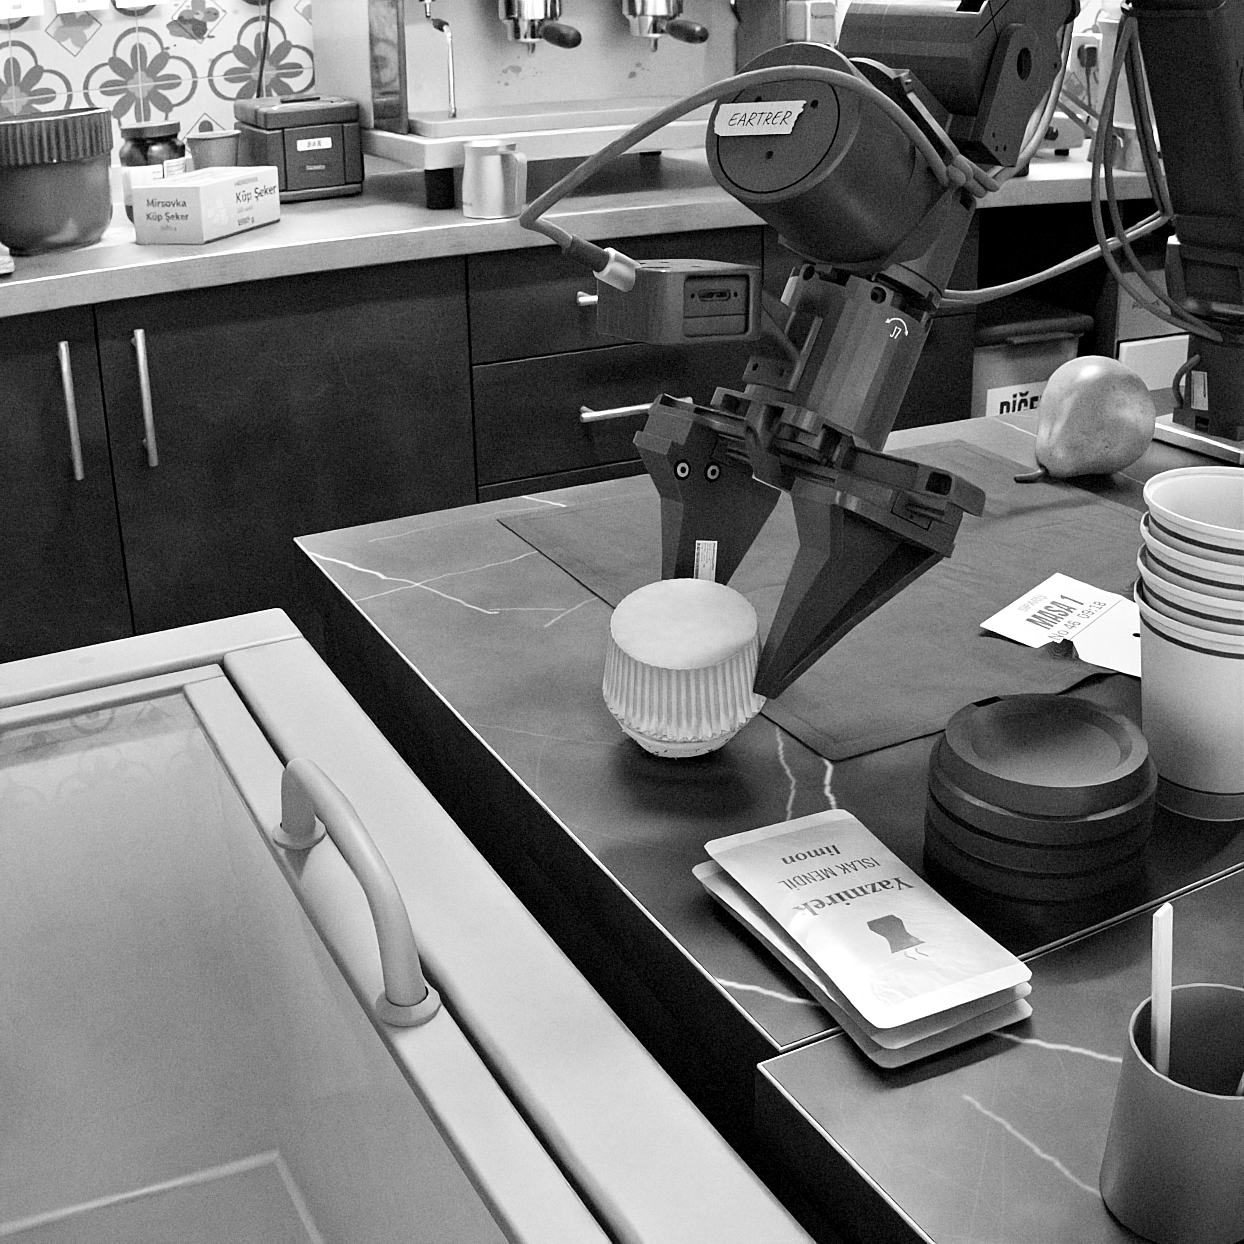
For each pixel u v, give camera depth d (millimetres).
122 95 2290
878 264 551
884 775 573
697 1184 405
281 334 1913
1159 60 787
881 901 465
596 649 682
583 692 642
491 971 497
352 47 2197
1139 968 455
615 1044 462
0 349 1751
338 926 528
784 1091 411
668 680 553
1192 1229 341
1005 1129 392
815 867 484
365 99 2183
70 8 2186
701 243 2149
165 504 1915
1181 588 502
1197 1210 339
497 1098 445
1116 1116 355
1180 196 855
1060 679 640
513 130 2056
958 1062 419
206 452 1918
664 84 2366
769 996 450
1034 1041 426
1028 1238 354
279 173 2176
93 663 723
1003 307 2650
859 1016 426
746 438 580
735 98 532
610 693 576
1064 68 711
